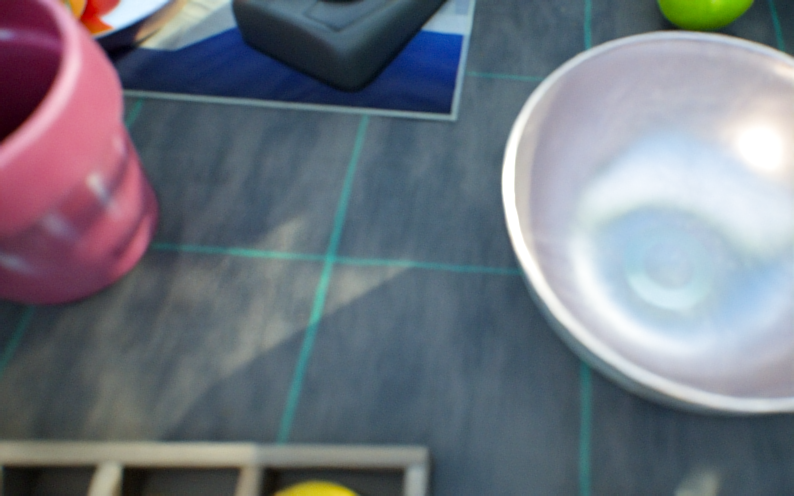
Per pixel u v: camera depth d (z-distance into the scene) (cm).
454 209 35.7
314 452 25.2
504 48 43.0
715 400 21.7
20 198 22.6
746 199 35.9
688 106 35.5
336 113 39.0
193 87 39.4
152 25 39.4
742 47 31.9
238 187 35.7
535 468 28.4
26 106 31.5
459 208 35.8
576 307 31.7
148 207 32.3
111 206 28.4
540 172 32.7
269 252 33.6
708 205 36.5
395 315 32.0
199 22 42.6
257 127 38.1
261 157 36.9
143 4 42.9
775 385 27.9
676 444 29.4
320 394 29.7
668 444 29.3
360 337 31.3
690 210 36.4
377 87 40.3
